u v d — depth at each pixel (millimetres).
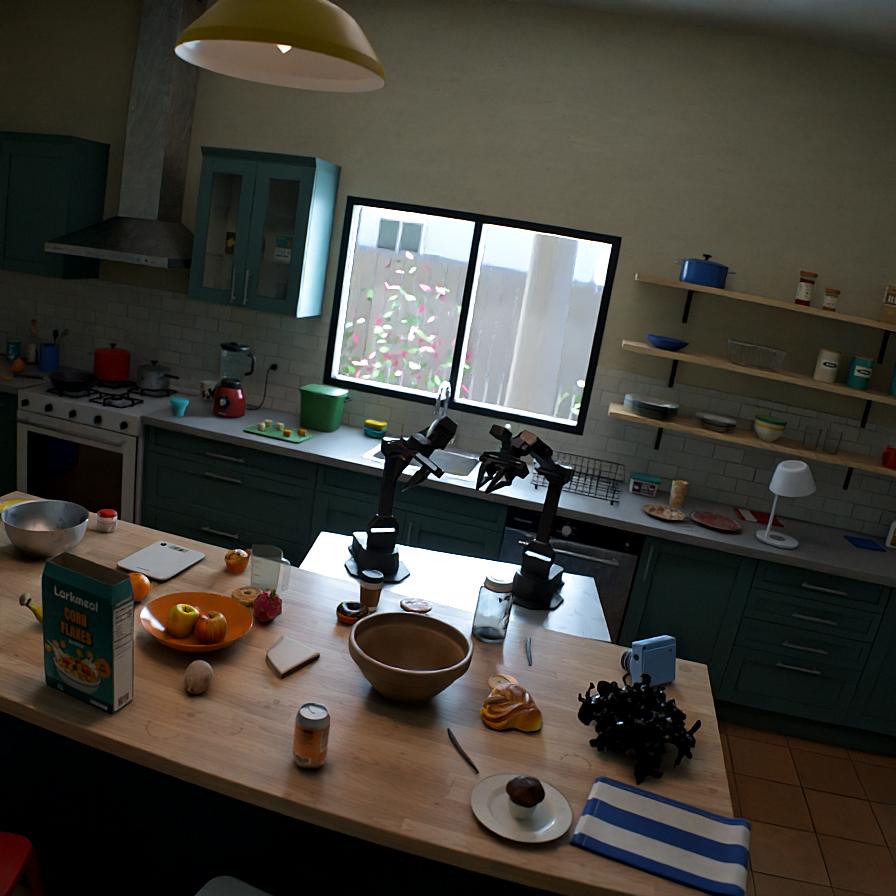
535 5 3445
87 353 4386
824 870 2558
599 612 2459
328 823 1337
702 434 3464
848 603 3161
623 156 3525
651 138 3478
